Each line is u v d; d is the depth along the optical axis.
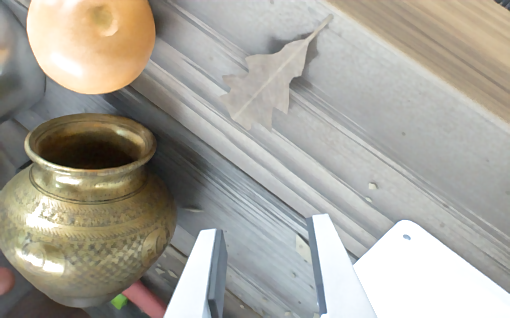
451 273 0.319
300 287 0.425
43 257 0.353
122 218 0.369
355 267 0.363
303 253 0.390
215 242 0.168
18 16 0.427
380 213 0.333
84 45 0.295
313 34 0.281
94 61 0.299
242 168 0.381
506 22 0.348
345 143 0.316
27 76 0.439
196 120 0.379
